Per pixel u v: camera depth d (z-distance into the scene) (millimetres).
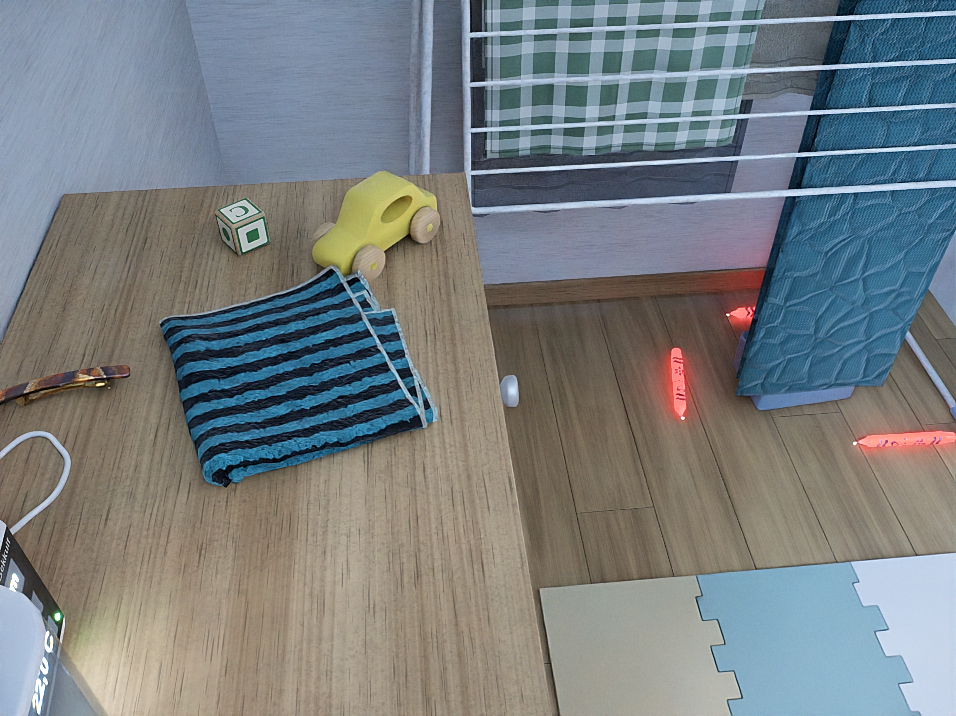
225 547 578
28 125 809
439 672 516
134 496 607
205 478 601
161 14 1299
